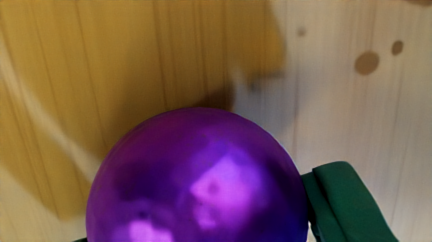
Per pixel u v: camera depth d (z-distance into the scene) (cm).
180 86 8.8
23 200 9.2
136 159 6.3
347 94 9.8
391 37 9.3
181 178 5.9
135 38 8.1
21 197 9.2
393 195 11.7
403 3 9.0
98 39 8.0
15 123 8.4
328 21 8.8
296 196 6.6
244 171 6.1
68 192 9.4
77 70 8.2
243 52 8.7
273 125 9.7
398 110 10.3
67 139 8.8
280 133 9.9
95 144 9.0
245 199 5.9
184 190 5.8
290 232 6.3
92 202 6.7
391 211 11.9
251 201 5.9
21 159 8.8
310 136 10.1
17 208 9.3
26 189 9.1
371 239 5.9
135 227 5.9
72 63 8.1
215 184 5.9
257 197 6.0
